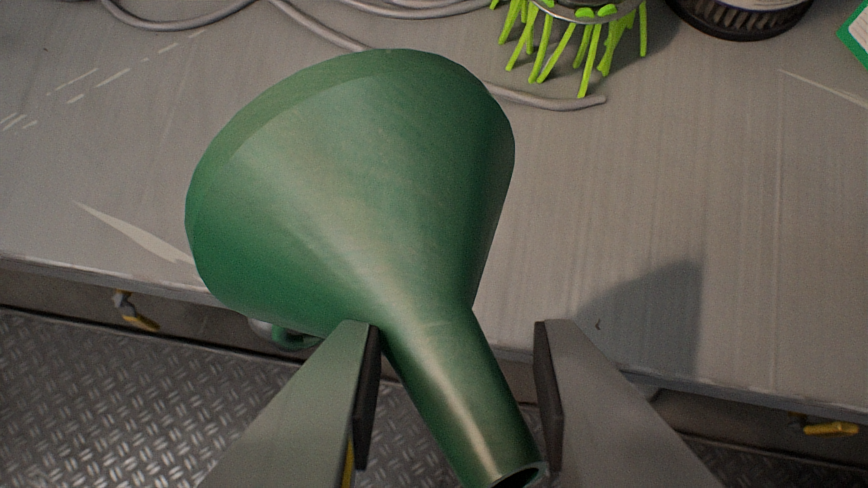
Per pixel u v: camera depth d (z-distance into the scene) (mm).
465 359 143
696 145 419
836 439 971
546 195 412
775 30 433
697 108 427
